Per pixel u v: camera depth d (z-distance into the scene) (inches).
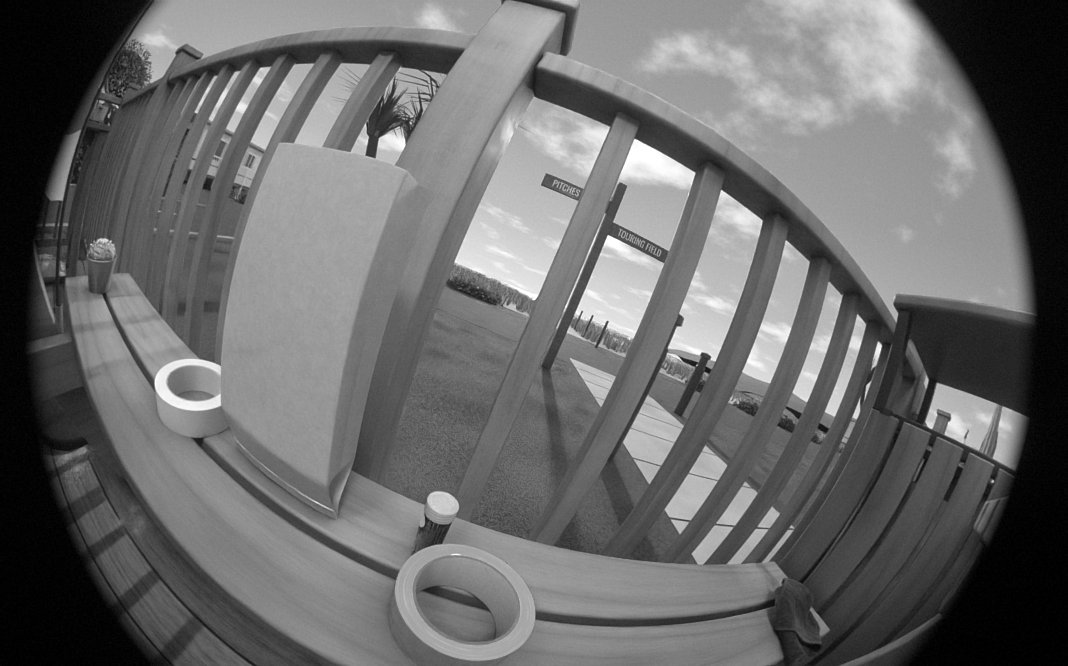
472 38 10.35
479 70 10.33
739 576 11.48
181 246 12.36
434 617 6.34
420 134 10.74
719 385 13.70
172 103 9.49
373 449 12.67
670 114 11.09
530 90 12.46
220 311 12.58
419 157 10.89
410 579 5.99
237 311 6.31
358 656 3.86
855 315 13.40
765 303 13.15
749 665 4.86
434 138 10.79
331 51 10.55
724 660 5.52
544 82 11.64
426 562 6.82
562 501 14.36
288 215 5.81
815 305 13.23
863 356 14.44
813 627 5.51
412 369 14.94
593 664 5.82
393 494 11.11
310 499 7.76
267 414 6.68
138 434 4.06
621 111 11.79
